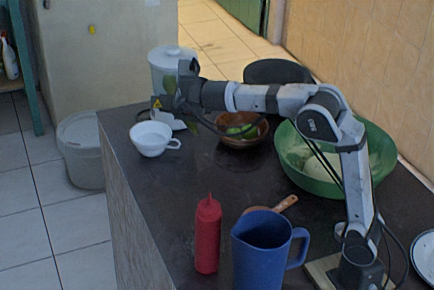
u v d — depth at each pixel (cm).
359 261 105.2
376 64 296.8
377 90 300.9
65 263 227.6
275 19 376.8
